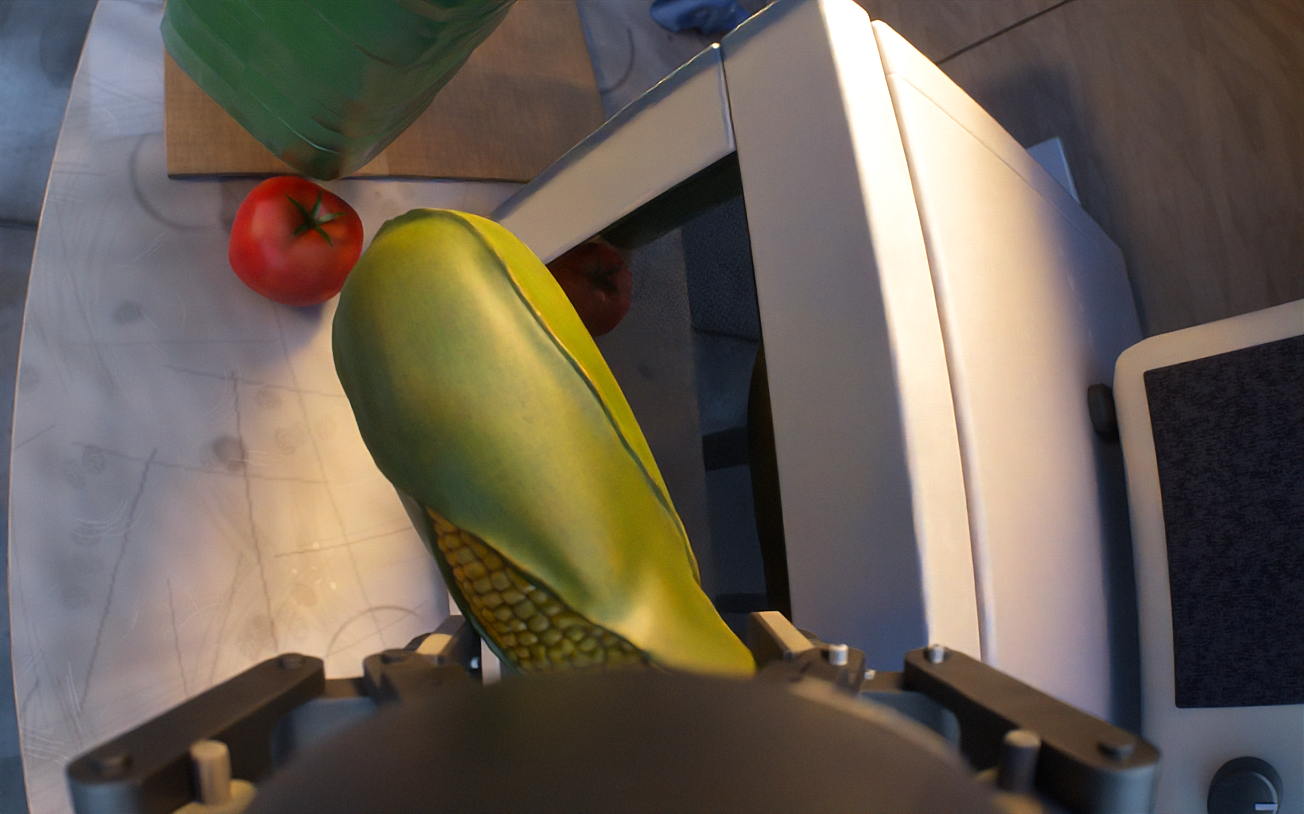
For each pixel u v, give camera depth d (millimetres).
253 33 215
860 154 177
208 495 289
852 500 174
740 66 210
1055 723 85
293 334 329
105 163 275
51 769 218
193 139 302
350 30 202
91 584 247
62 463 248
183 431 286
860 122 179
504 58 442
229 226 314
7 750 756
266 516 305
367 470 343
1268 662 190
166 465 279
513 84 443
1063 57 481
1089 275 323
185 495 282
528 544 140
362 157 281
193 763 75
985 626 174
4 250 875
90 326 264
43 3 930
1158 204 430
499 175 423
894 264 174
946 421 177
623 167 253
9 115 889
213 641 277
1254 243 377
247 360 312
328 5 196
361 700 114
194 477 286
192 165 300
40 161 924
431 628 348
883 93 195
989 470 186
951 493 171
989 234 225
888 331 169
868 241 174
